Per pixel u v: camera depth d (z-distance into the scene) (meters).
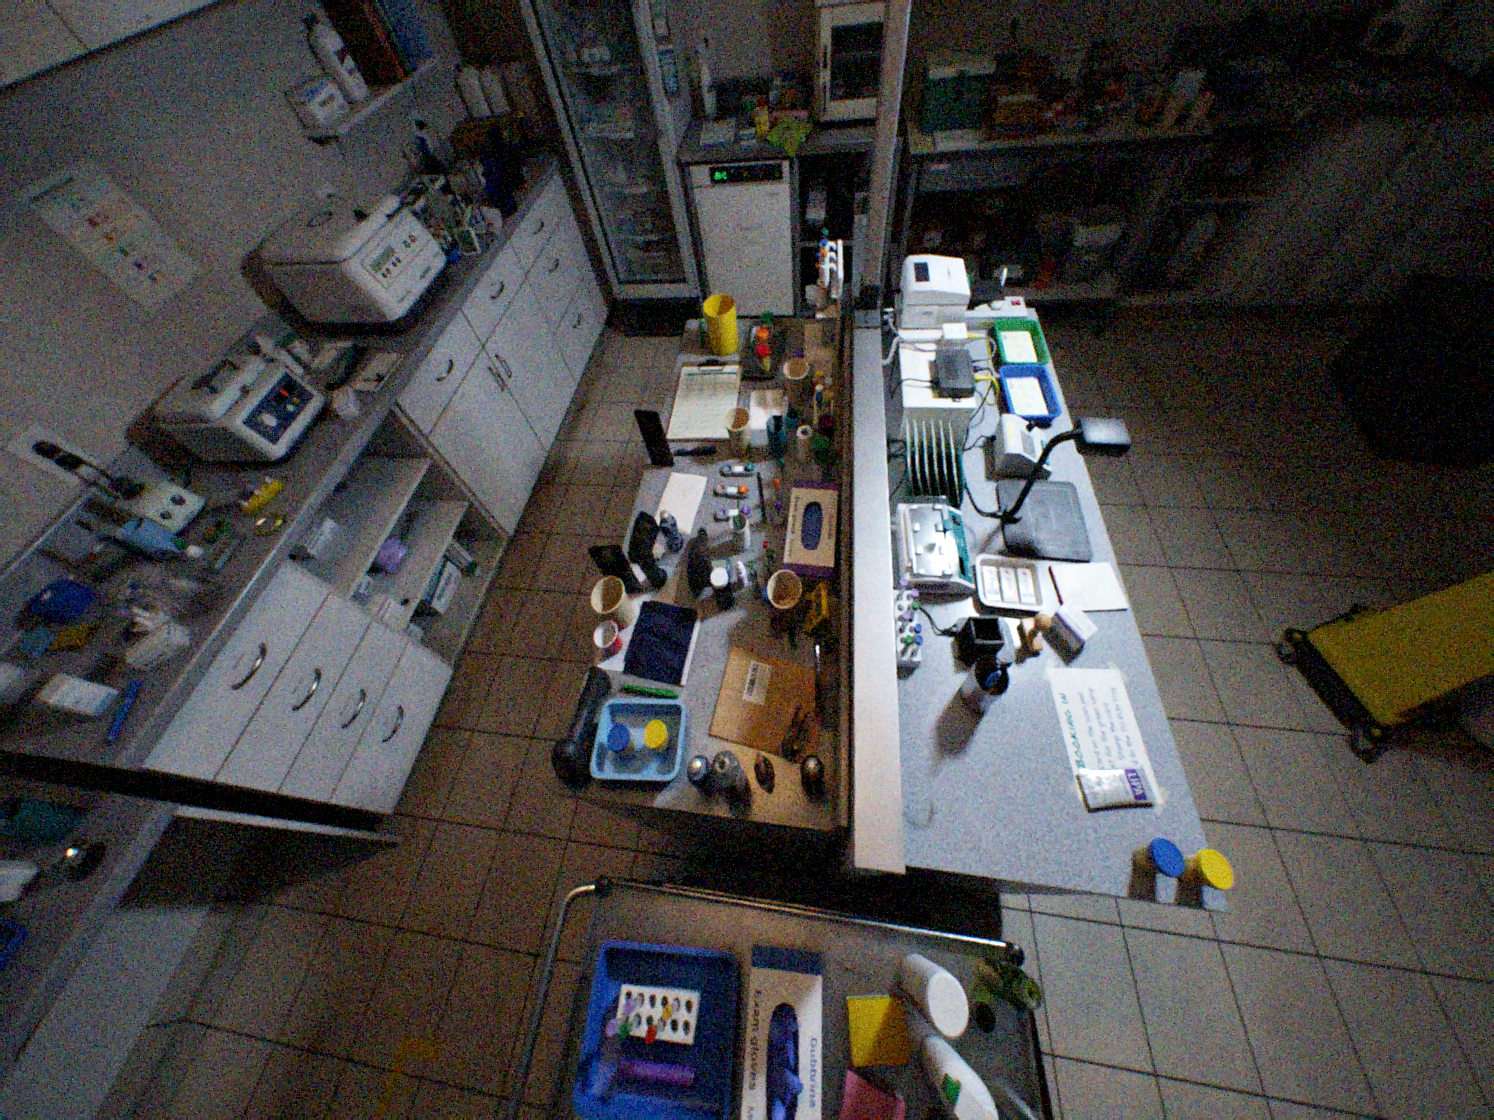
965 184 2.199
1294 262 2.353
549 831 1.665
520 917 1.544
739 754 0.858
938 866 0.745
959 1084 0.489
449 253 1.887
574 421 2.749
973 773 0.806
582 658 1.987
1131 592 1.906
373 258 1.541
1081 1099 1.226
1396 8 1.937
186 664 1.067
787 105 2.369
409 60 1.970
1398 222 2.179
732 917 0.770
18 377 1.148
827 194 2.780
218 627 1.117
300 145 1.731
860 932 0.745
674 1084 0.663
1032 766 0.803
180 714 1.080
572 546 2.290
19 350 1.148
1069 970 1.353
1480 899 1.347
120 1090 1.359
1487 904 1.340
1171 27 2.209
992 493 1.095
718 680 0.931
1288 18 2.135
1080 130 2.077
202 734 1.120
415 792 1.775
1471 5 1.872
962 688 0.863
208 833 1.521
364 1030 1.435
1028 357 1.305
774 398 1.321
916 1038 0.678
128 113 1.309
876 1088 0.634
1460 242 2.208
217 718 1.147
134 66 1.317
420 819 1.725
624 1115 0.634
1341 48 2.132
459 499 1.973
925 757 0.826
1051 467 1.117
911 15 2.282
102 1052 1.309
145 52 1.337
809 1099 0.609
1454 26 1.922
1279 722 1.621
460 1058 1.382
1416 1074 1.194
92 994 1.287
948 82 2.052
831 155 2.752
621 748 0.819
